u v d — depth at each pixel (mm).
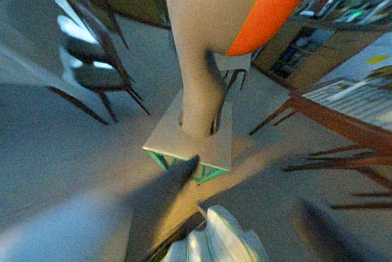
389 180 938
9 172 970
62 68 903
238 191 1092
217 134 452
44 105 1322
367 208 1048
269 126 1806
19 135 1120
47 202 885
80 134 1184
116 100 1549
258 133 1661
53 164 1012
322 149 1661
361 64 1993
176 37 218
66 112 1311
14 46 726
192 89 279
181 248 255
